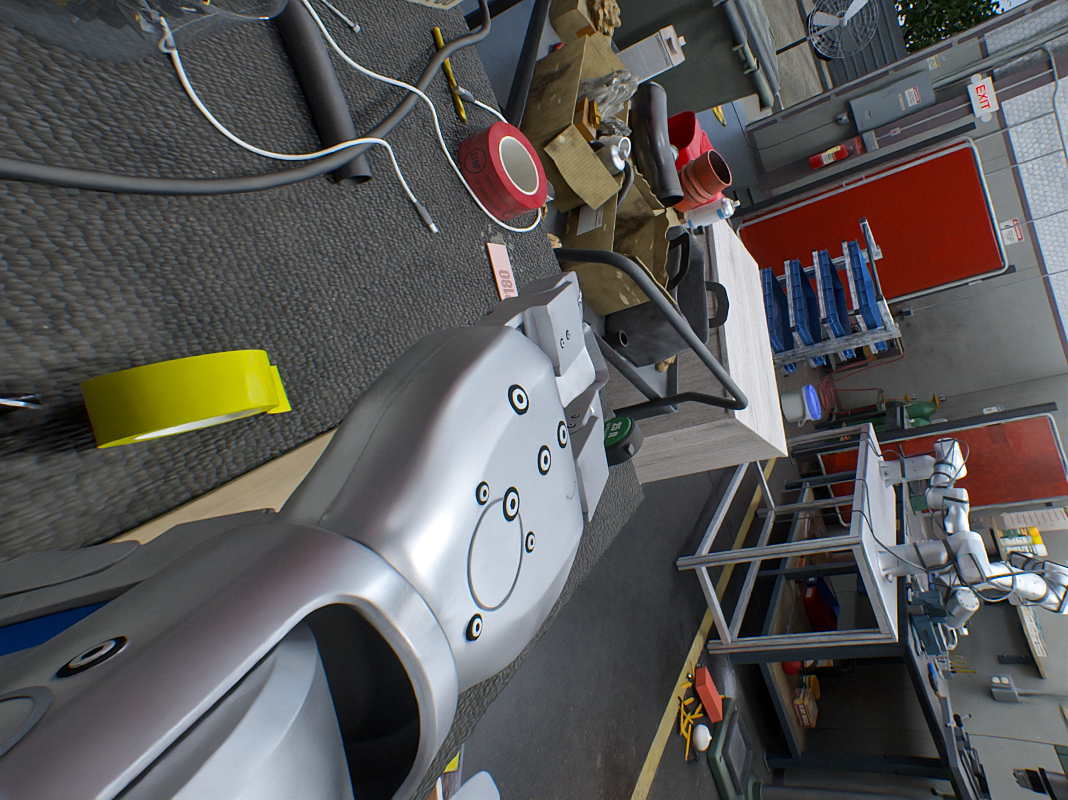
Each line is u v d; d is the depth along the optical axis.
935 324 7.278
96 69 0.506
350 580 0.110
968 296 7.075
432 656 0.115
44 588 0.149
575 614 2.261
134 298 0.472
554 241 1.381
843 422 6.338
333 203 0.640
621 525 0.958
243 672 0.094
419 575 0.127
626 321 1.560
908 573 2.773
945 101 6.740
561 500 0.187
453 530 0.136
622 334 1.549
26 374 0.423
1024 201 6.711
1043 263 6.784
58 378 0.431
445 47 0.847
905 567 2.760
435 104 0.830
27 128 0.465
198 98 0.554
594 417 0.256
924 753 3.213
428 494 0.134
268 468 0.501
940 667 3.432
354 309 0.628
